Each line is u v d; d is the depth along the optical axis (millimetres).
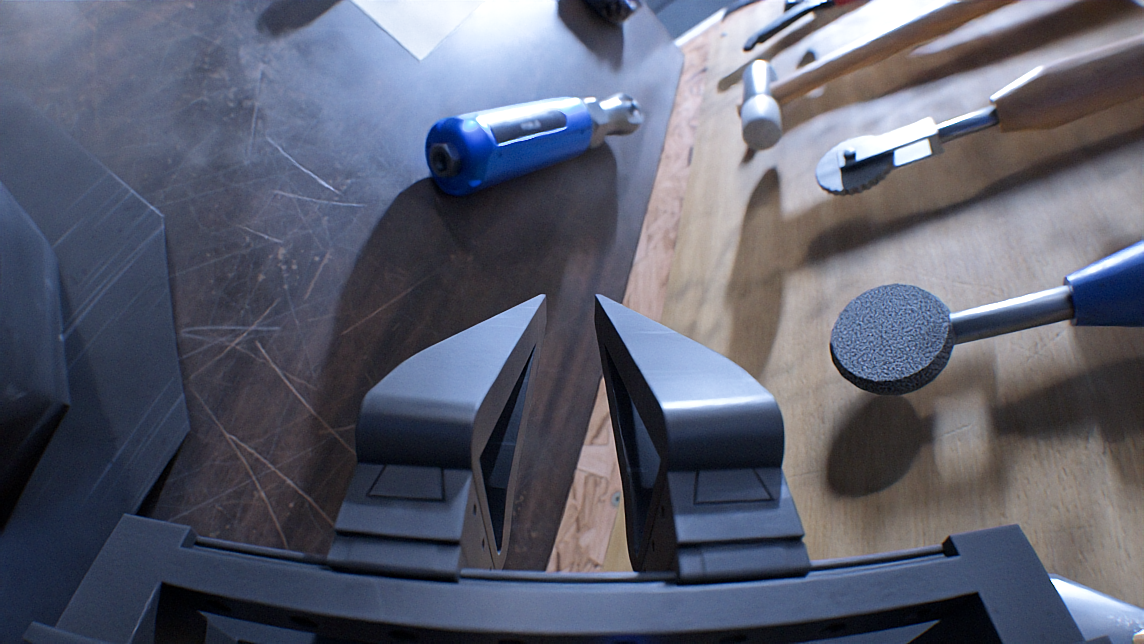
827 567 62
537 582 63
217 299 176
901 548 133
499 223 293
